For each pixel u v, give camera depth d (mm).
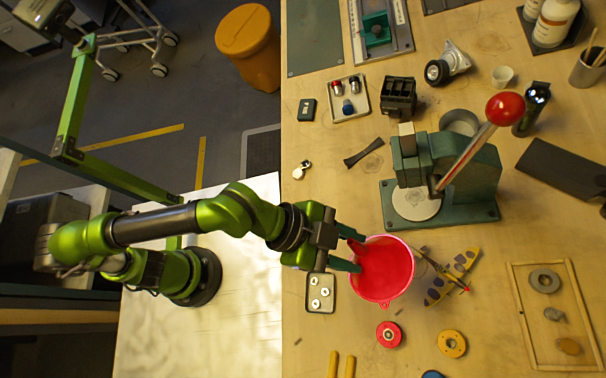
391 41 924
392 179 782
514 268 647
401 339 661
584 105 717
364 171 836
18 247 1445
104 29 3223
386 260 543
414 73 884
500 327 632
